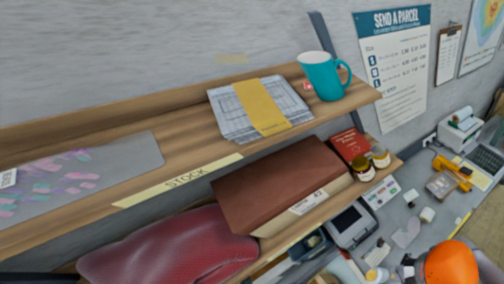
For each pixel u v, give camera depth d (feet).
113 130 1.080
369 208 3.598
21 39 0.844
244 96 1.232
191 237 1.359
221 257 1.346
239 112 1.130
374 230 3.199
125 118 1.109
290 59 1.631
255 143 1.106
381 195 3.285
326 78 1.282
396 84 2.768
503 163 5.425
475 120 4.615
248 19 1.309
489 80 5.559
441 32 2.726
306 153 1.849
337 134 2.324
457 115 4.098
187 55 1.211
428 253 1.358
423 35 2.565
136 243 1.319
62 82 0.971
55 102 0.990
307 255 2.650
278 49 1.530
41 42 0.878
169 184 0.921
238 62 1.402
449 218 3.602
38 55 0.890
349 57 2.006
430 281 1.245
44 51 0.894
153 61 1.132
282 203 1.495
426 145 4.827
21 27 0.830
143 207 1.520
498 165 5.141
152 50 1.106
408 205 3.540
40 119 0.925
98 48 0.985
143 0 0.994
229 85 1.306
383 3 1.919
